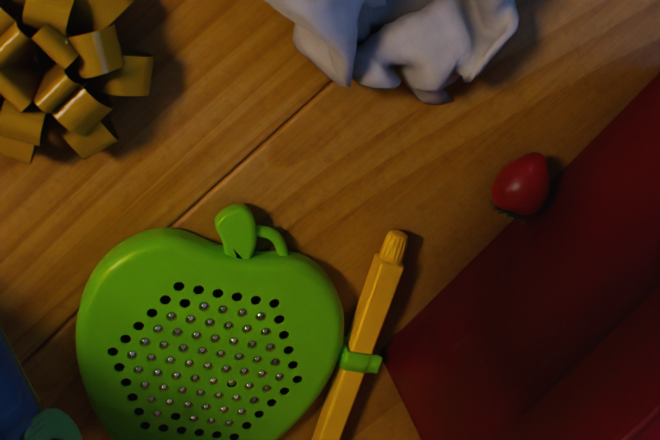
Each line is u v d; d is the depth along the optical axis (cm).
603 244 26.5
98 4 23.0
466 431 25.6
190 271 27.9
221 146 27.7
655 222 25.2
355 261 30.9
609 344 22.7
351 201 29.8
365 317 30.6
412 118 29.0
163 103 26.6
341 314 30.3
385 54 25.4
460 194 30.8
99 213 27.7
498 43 25.9
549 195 30.8
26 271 27.9
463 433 25.7
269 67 27.0
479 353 27.8
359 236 30.5
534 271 28.5
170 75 26.3
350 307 31.7
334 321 30.2
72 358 29.8
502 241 31.2
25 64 23.4
